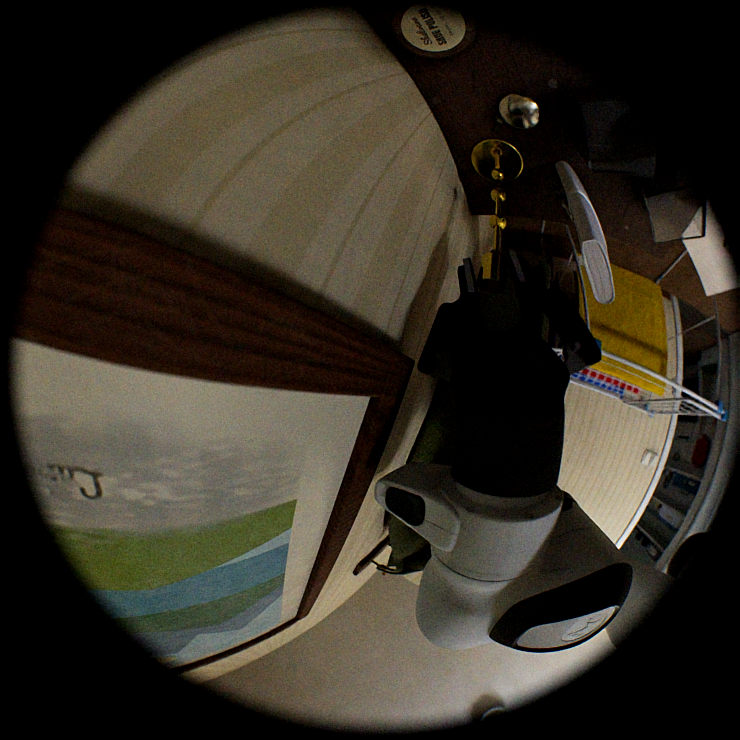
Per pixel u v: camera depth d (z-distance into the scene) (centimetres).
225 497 5.5
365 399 12.4
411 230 13.0
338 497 12.8
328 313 9.5
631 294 25.5
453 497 8.8
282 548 8.9
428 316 20.0
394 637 33.7
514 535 5.2
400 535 29.9
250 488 6.6
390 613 53.8
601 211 8.3
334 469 11.7
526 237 81.1
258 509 7.0
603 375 40.6
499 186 12.3
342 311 10.2
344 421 11.2
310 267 7.8
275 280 6.7
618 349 30.5
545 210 15.9
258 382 5.4
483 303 26.7
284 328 5.7
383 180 8.9
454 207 19.0
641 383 23.0
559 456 6.4
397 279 13.5
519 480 6.4
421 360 13.8
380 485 11.4
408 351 18.2
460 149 13.2
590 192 7.4
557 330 9.7
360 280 10.6
